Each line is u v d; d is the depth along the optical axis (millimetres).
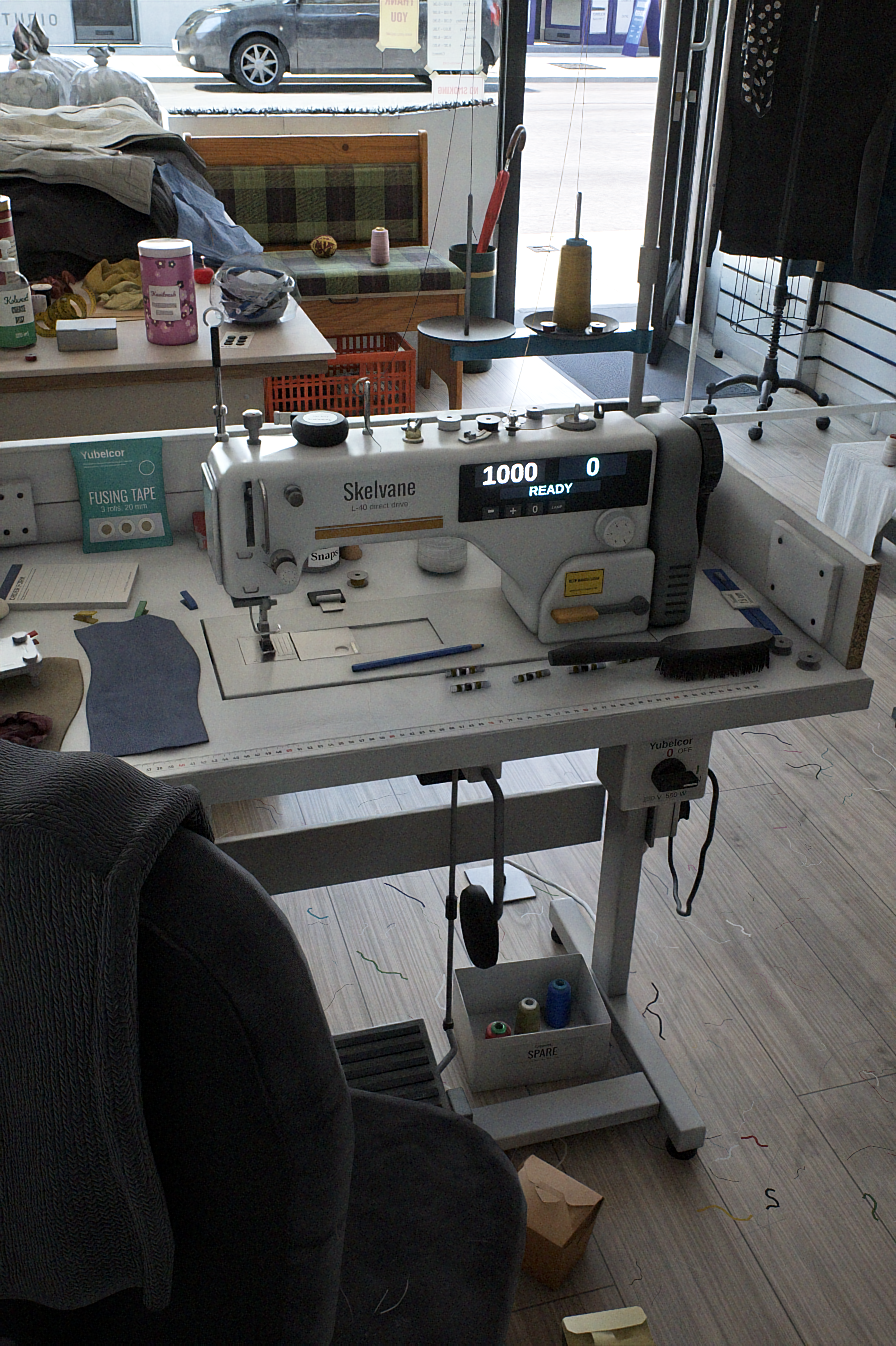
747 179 3718
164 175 3023
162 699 1296
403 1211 1067
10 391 2060
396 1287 1006
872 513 3280
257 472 1243
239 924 556
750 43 3472
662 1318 1551
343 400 4195
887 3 3444
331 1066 600
